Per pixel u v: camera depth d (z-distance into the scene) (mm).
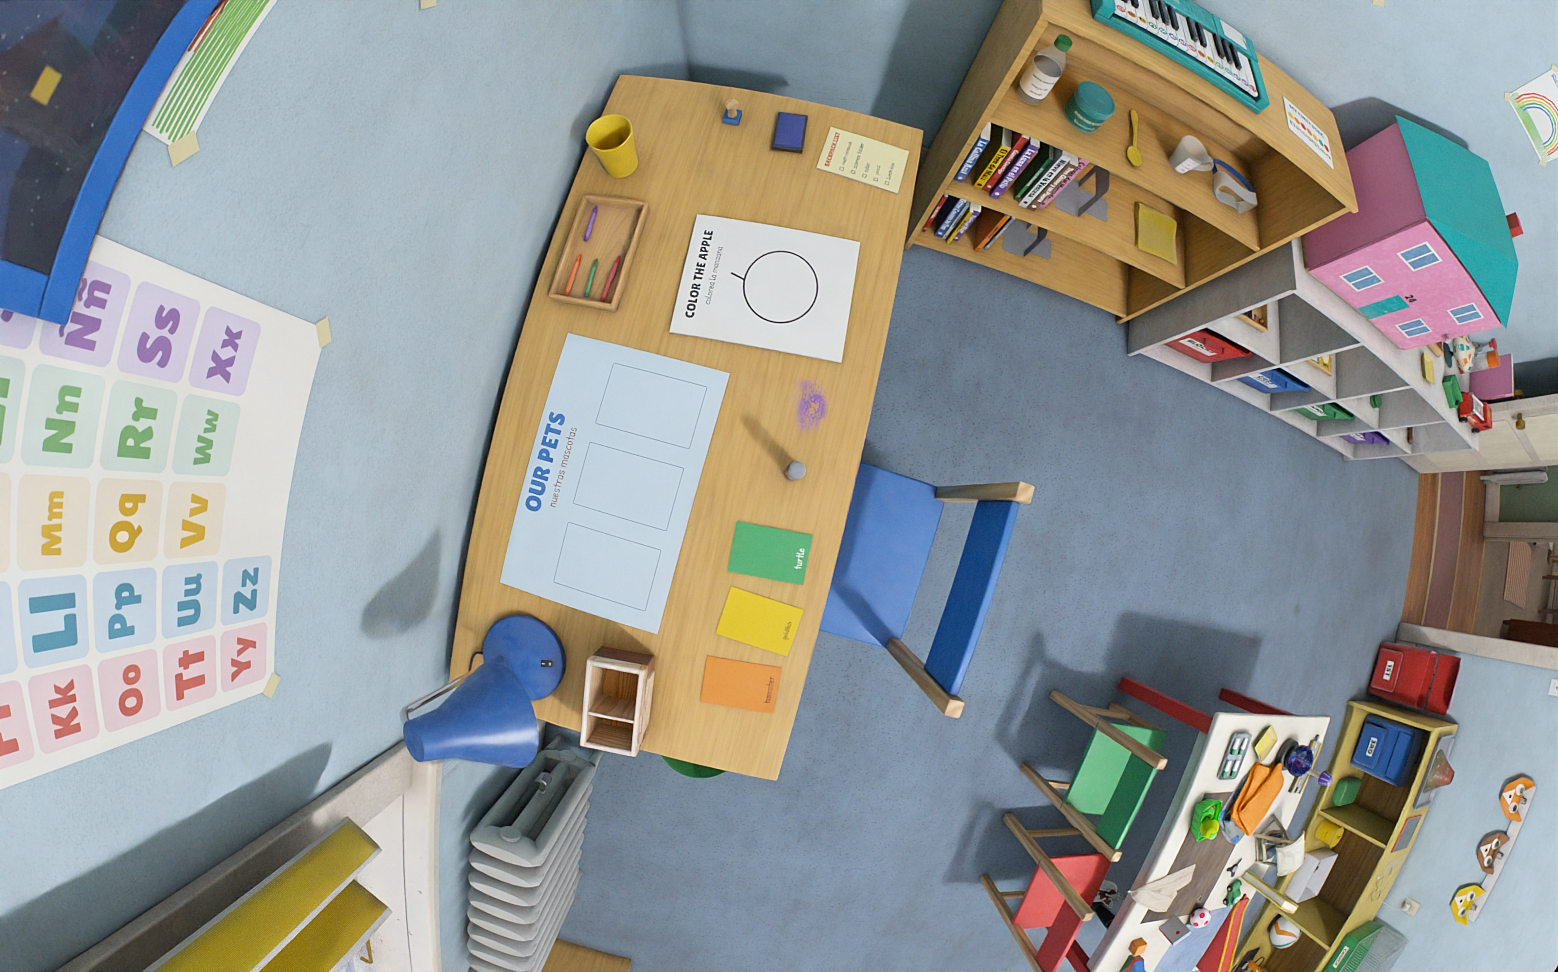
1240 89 603
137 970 137
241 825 375
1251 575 1604
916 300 1631
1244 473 1617
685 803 1575
